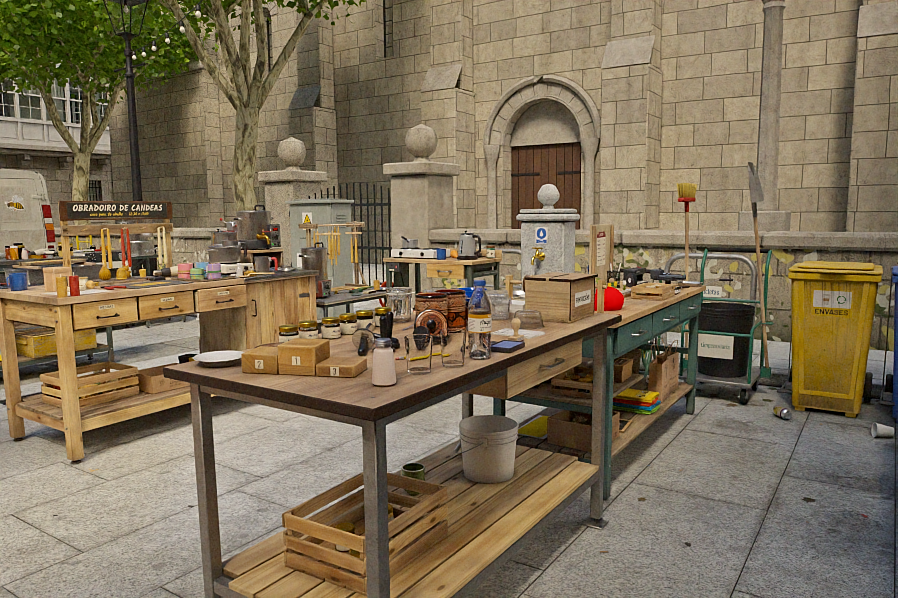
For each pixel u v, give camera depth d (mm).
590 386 2965
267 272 4455
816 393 4127
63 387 3347
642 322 3113
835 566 2353
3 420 4160
